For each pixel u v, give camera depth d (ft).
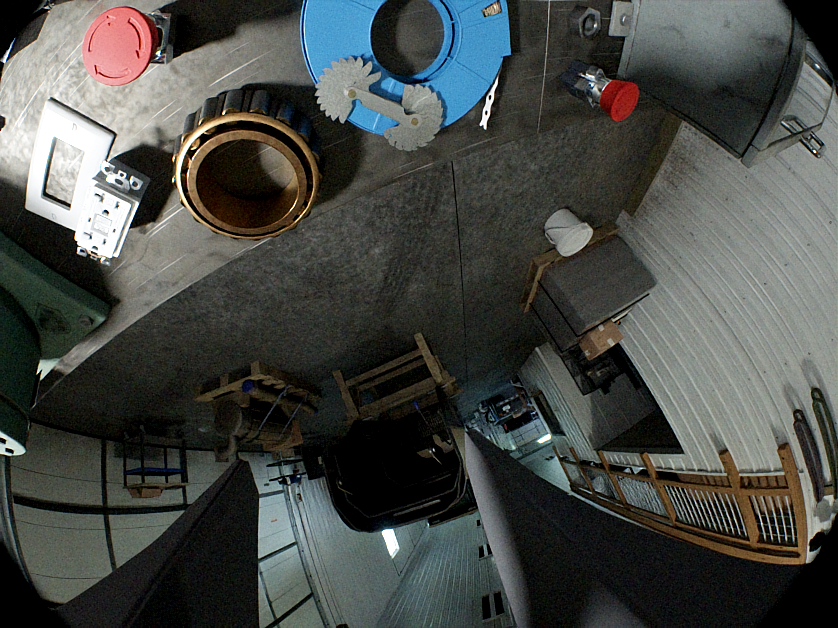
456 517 23.126
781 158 2.162
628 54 0.619
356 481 5.957
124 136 0.415
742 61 0.279
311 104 0.583
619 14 0.499
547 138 4.146
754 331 3.930
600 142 4.557
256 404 8.229
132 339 4.215
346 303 6.145
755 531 3.166
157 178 0.542
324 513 20.049
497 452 0.165
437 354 11.667
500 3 0.450
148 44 0.204
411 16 0.474
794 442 2.631
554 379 18.241
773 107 0.268
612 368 17.576
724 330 4.860
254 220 0.676
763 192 2.864
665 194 5.446
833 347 1.737
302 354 7.365
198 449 11.924
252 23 0.376
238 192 0.693
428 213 4.779
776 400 3.351
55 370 0.796
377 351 9.048
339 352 8.090
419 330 8.857
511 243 6.563
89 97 0.295
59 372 0.821
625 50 0.619
